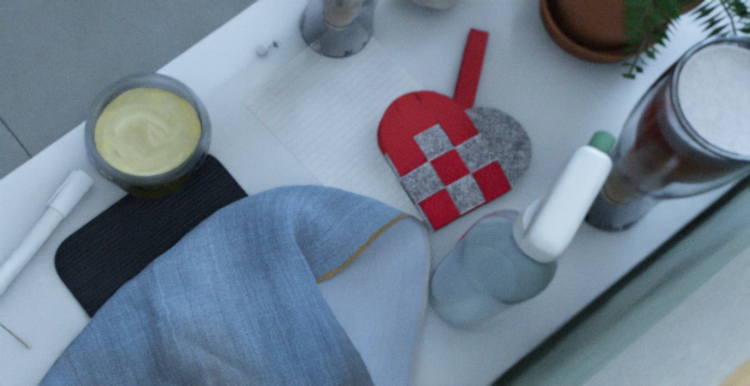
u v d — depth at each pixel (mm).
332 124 731
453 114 719
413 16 754
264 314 656
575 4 703
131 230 704
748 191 703
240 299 663
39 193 713
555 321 697
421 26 752
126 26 1634
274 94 736
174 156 676
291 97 735
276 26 750
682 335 396
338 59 744
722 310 384
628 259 710
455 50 748
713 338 350
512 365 690
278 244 654
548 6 752
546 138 732
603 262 709
